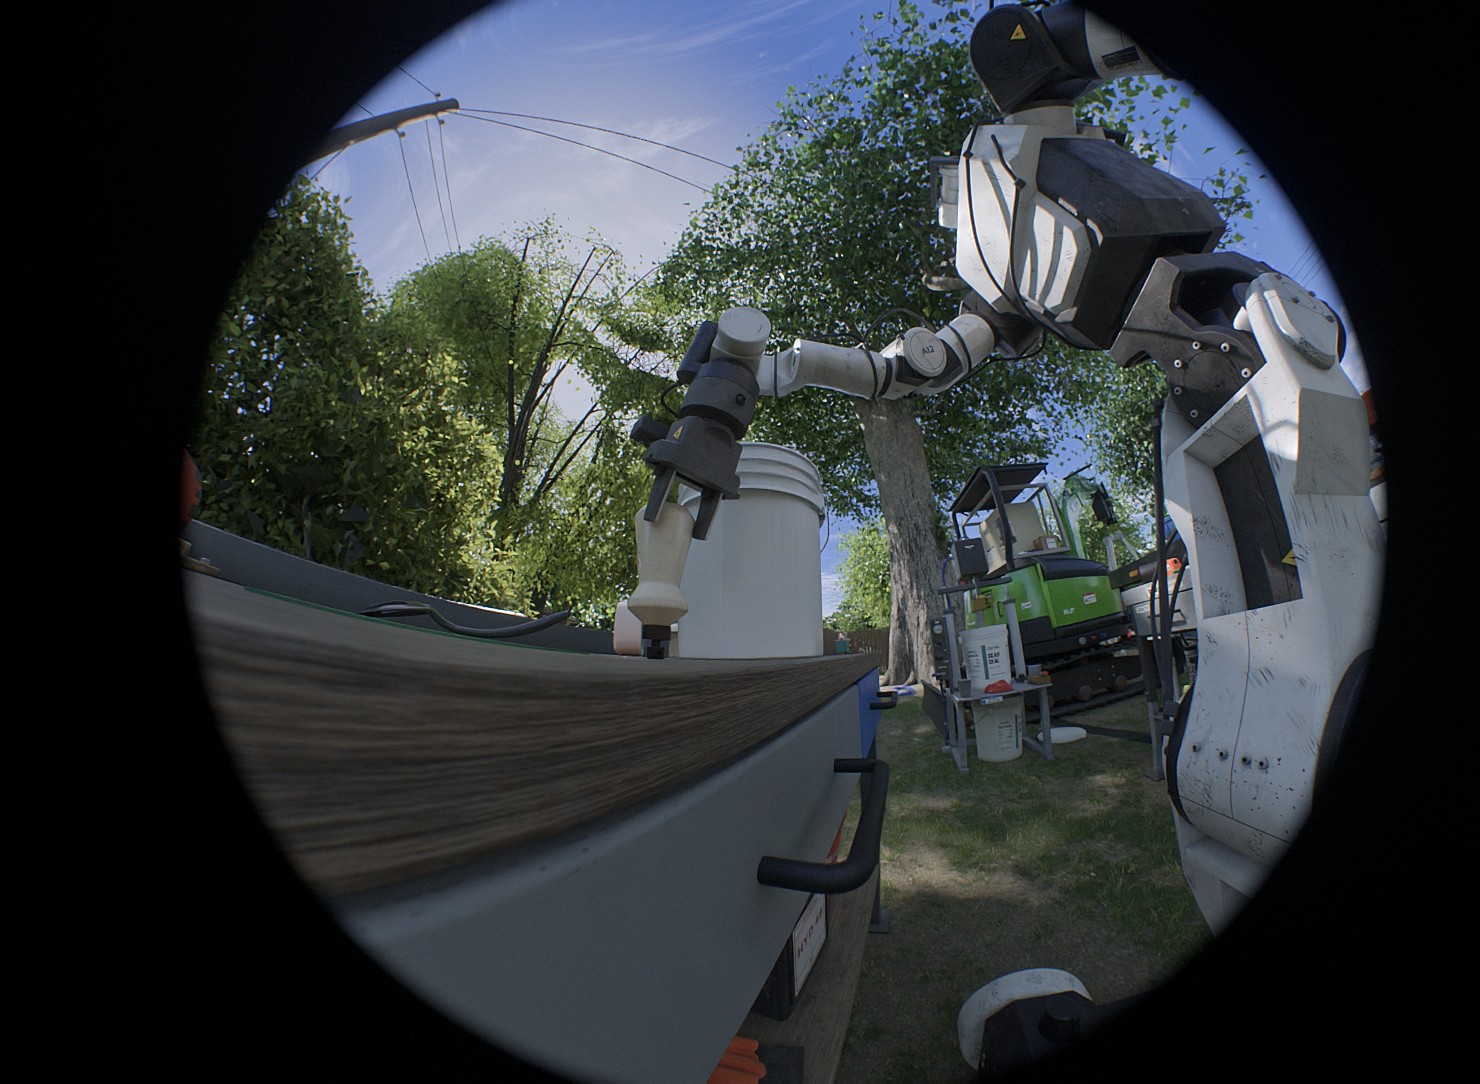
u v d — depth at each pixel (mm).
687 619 500
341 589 239
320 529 638
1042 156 174
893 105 2728
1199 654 128
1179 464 177
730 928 59
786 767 128
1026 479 3046
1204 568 141
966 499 3480
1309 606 53
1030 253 259
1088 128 144
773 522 530
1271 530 99
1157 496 205
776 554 512
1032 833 634
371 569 872
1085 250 195
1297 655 55
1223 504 146
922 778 1296
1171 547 1051
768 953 69
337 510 958
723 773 88
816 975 230
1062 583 2027
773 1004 168
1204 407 160
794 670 162
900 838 826
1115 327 236
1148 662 798
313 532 615
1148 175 126
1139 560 1315
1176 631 660
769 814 103
